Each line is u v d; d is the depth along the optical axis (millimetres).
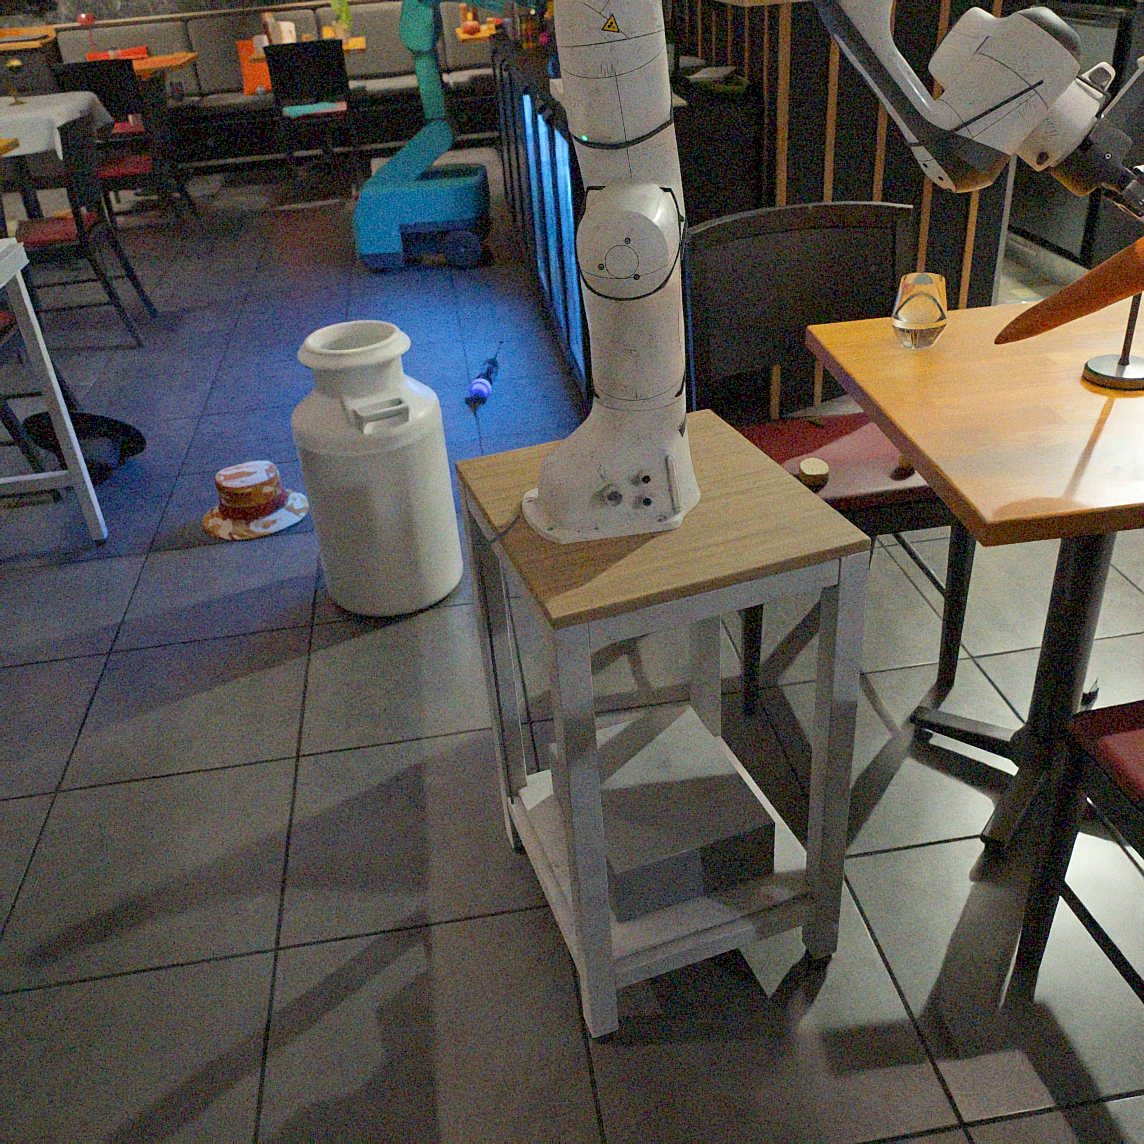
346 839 1927
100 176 5228
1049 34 1064
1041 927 1544
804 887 1567
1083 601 1694
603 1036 1534
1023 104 1087
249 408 3724
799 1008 1570
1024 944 1579
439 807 1979
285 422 3594
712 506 1348
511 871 1834
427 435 2369
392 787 2034
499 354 4003
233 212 6409
